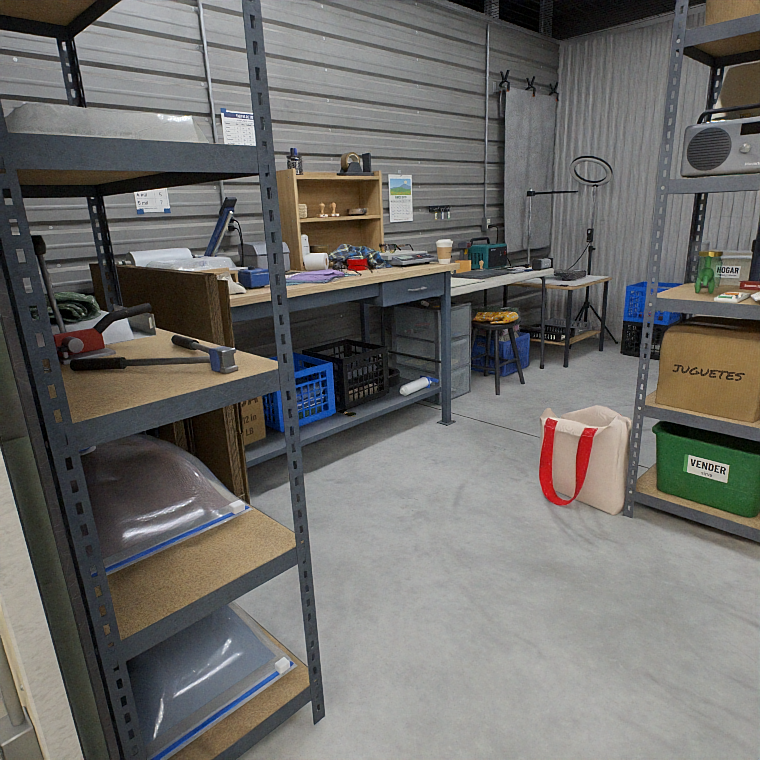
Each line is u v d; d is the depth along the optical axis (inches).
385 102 131.70
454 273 145.39
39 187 58.66
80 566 34.06
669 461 79.42
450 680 56.66
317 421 106.95
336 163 124.89
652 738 49.64
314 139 119.51
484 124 159.36
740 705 52.48
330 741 50.69
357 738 50.86
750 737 49.34
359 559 77.00
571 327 171.43
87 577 34.50
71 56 58.59
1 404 27.55
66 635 31.72
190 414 37.49
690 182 67.96
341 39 120.39
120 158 31.48
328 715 53.32
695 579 70.01
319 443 116.35
